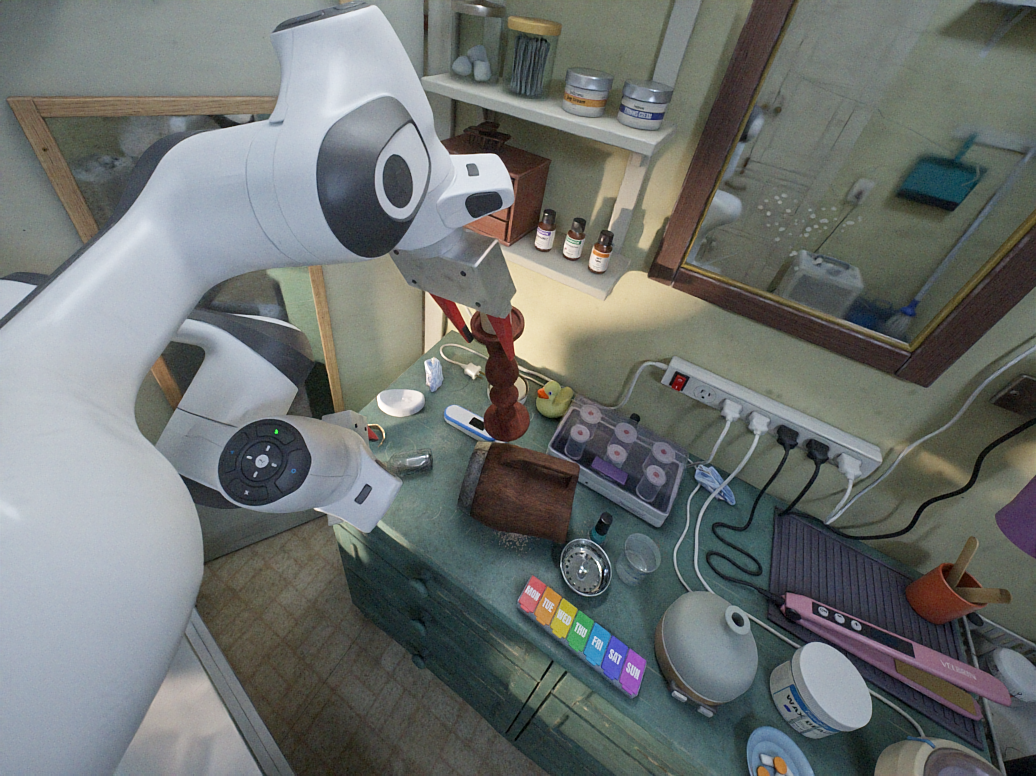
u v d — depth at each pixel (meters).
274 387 0.441
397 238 0.281
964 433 0.632
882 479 0.728
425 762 1.063
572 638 0.599
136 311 0.236
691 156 0.644
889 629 0.674
